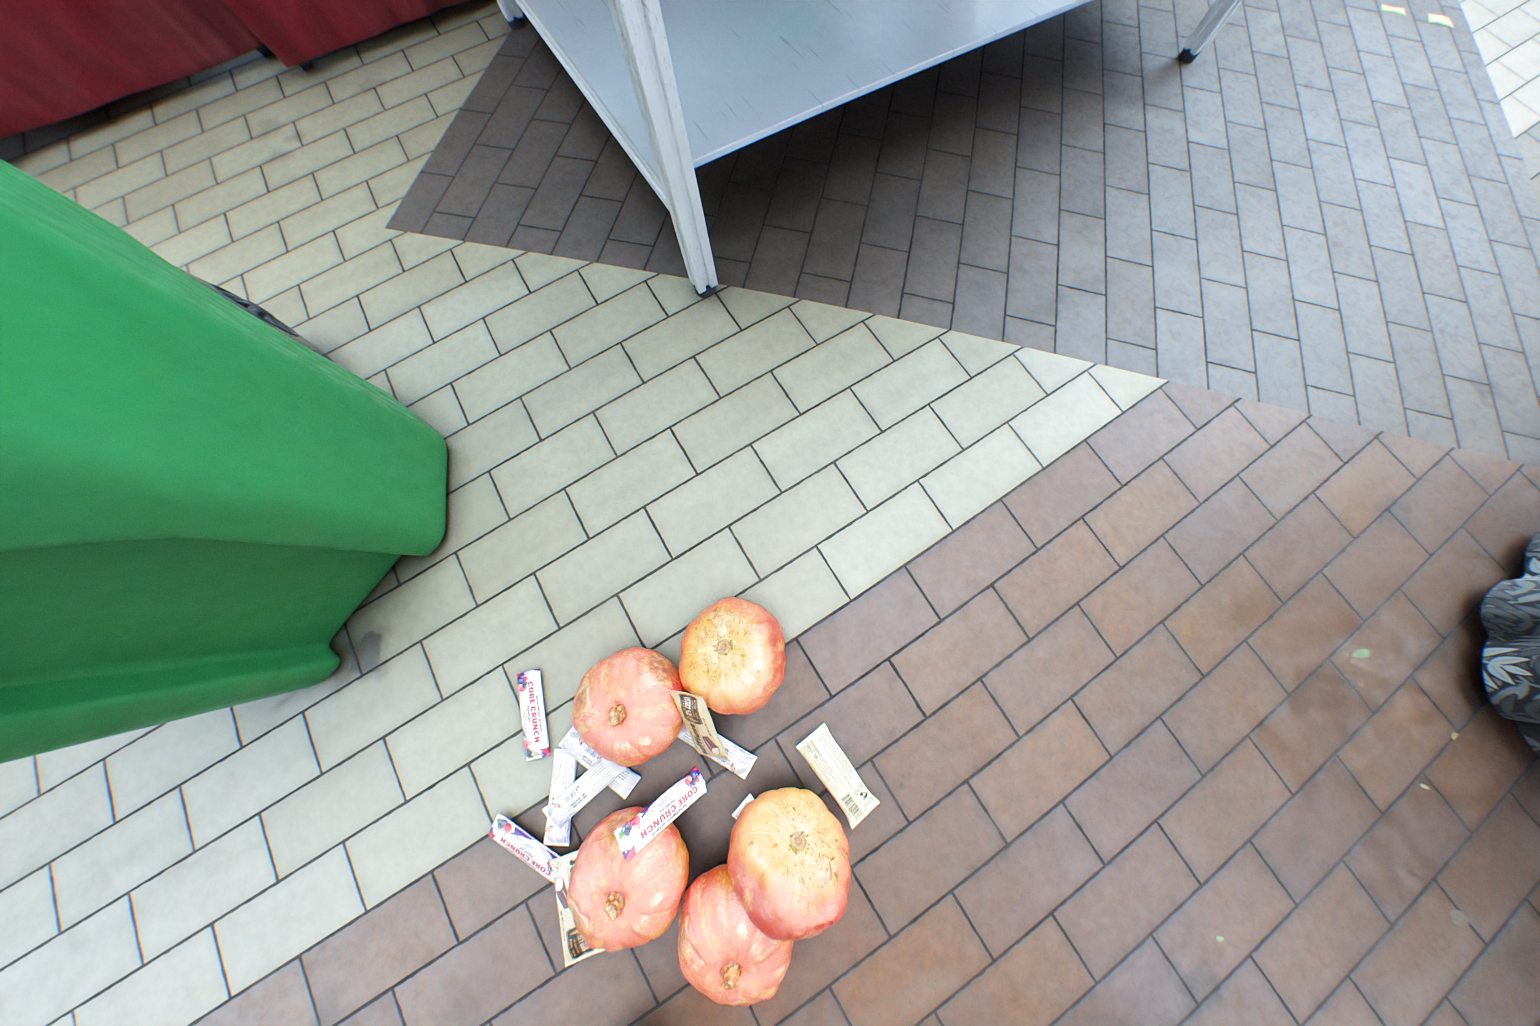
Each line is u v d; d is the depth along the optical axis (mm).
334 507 495
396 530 589
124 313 330
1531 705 565
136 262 388
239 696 510
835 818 542
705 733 555
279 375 451
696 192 603
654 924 484
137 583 392
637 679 552
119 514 327
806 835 502
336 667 629
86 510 309
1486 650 621
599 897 485
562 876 549
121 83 912
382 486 570
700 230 667
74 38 835
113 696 396
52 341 289
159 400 345
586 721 537
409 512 612
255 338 441
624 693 543
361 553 603
